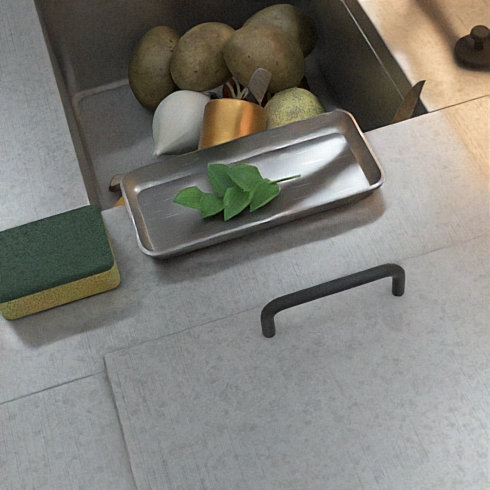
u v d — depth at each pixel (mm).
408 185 749
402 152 771
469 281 677
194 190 746
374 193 747
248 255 723
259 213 743
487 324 654
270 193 745
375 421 618
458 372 634
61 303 709
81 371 675
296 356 654
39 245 709
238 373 650
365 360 646
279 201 748
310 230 731
